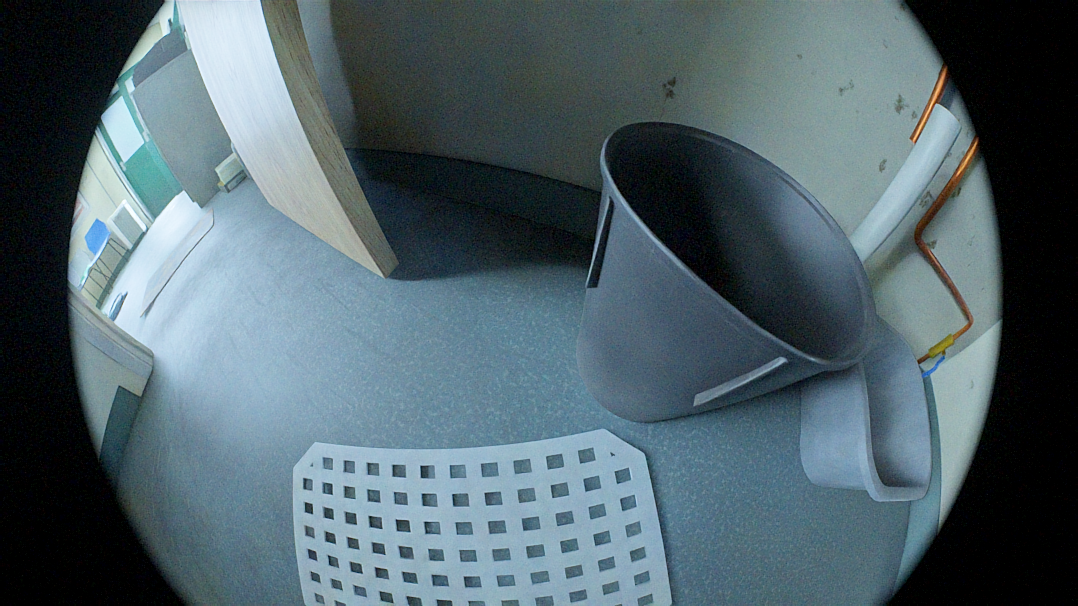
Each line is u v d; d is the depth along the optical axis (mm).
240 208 643
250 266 451
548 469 270
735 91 200
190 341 307
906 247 141
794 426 267
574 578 187
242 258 470
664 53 209
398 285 418
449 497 242
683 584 166
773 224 204
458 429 295
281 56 116
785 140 203
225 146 764
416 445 278
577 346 338
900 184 86
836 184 190
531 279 428
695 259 311
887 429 168
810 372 83
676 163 229
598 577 186
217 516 128
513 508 239
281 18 88
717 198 243
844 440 158
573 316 390
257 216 586
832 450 173
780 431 267
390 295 406
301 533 174
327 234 418
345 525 199
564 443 285
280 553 144
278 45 106
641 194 252
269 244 495
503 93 336
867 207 170
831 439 183
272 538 154
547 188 436
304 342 347
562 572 192
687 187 249
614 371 217
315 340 351
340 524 198
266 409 270
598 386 277
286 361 323
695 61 199
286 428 261
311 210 367
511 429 297
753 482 232
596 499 244
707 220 268
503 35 259
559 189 427
